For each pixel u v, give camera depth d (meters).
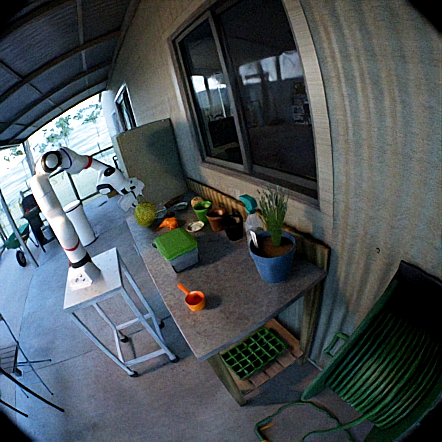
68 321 1.889
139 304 2.020
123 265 1.392
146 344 1.597
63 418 0.872
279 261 0.710
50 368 1.320
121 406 1.075
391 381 0.243
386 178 0.463
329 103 0.510
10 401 0.819
